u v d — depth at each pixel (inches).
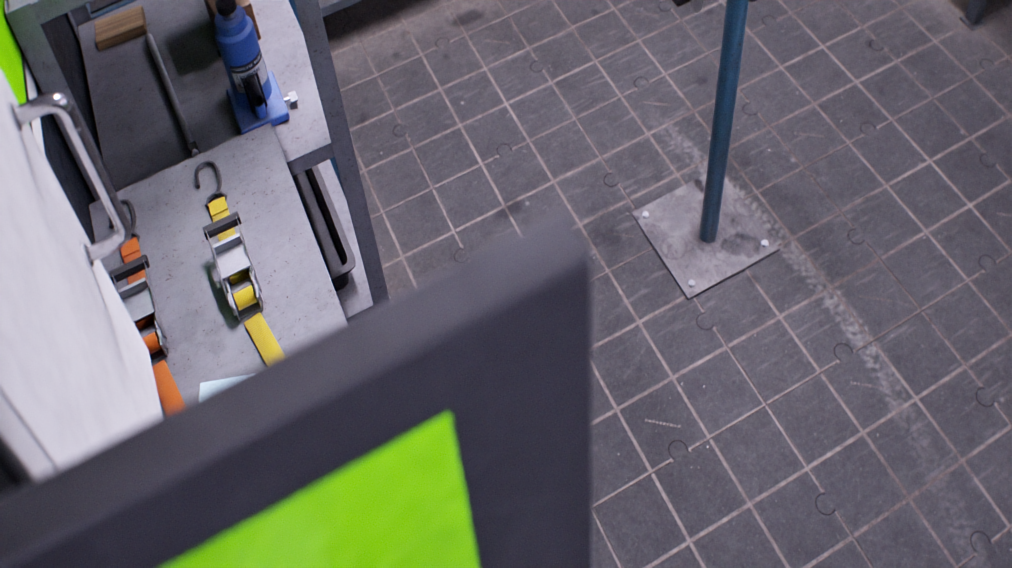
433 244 101.27
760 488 82.22
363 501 10.62
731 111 85.47
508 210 103.08
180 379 45.93
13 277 17.37
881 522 79.44
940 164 101.19
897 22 114.61
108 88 66.27
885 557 77.71
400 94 115.24
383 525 11.15
